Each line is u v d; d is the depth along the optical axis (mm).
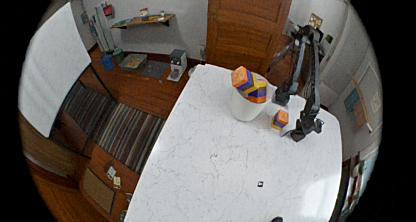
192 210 454
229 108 751
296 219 336
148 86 1795
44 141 436
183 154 608
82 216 390
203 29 1401
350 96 716
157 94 1717
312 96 416
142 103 1637
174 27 1472
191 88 825
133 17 1321
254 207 447
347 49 518
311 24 1819
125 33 1700
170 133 665
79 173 976
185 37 1579
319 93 1304
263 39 1160
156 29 1553
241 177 543
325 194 361
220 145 635
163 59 2036
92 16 1288
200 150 621
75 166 1010
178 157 599
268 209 427
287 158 576
